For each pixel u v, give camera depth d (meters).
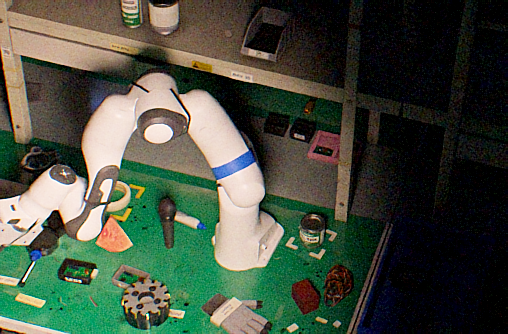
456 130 3.044
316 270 3.179
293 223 3.312
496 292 3.200
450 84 3.117
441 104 3.042
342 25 3.272
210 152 2.857
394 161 3.584
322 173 3.498
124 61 3.142
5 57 3.226
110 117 2.715
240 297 3.067
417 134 3.701
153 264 3.120
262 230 3.151
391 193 3.467
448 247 3.239
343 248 3.259
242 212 3.028
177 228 3.237
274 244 3.223
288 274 3.154
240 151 2.894
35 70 3.711
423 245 3.255
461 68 2.915
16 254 3.086
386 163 3.572
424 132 3.713
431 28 3.072
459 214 3.432
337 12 3.321
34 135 3.467
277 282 3.126
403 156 3.608
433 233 3.217
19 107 3.338
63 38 3.153
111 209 3.253
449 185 3.169
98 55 3.149
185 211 3.294
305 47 3.166
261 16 3.175
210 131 2.806
